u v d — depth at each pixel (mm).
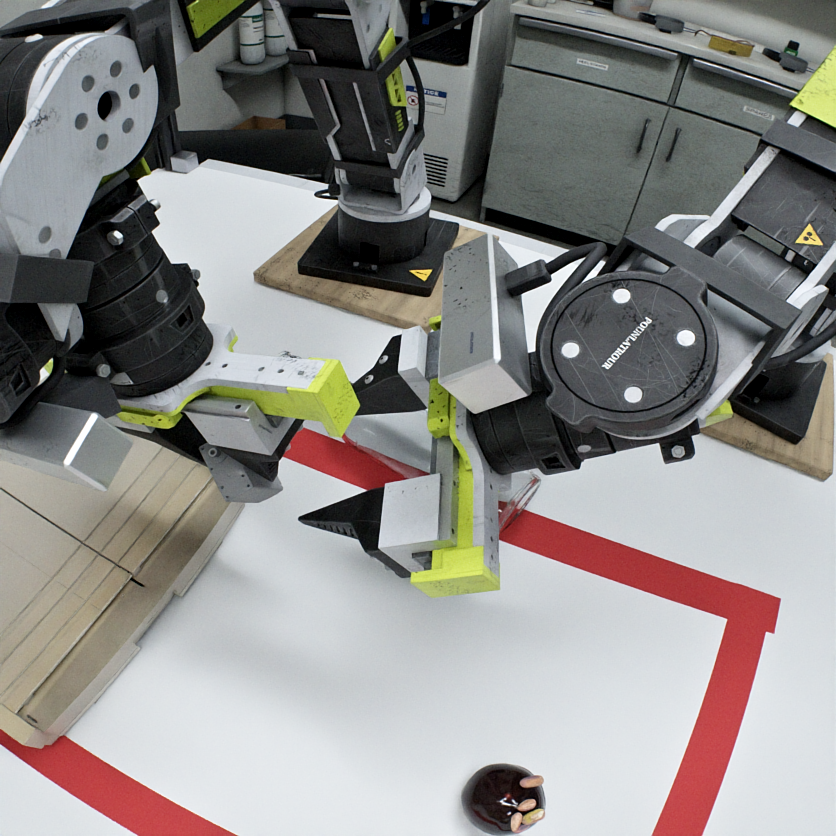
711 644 428
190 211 763
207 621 423
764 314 207
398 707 392
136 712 372
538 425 275
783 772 356
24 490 423
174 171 837
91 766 341
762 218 257
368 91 417
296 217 760
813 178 245
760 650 424
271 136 1556
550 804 348
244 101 2290
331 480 511
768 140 251
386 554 277
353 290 645
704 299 209
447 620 437
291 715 383
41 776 329
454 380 224
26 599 369
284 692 393
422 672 410
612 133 1717
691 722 387
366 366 596
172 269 259
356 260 656
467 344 229
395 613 439
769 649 424
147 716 371
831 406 583
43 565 387
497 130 1868
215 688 390
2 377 180
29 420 216
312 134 1570
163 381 269
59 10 170
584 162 1838
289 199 789
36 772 331
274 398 269
